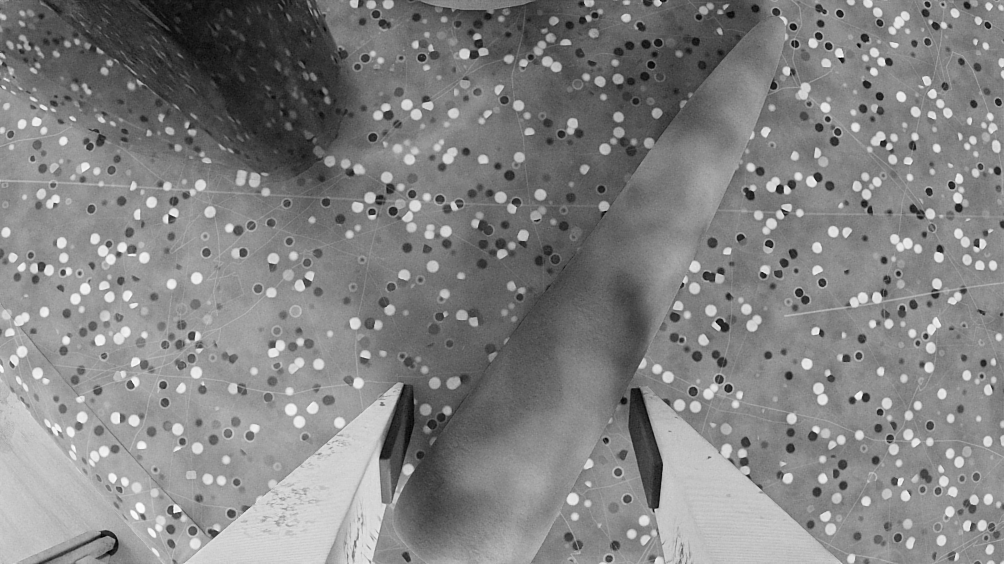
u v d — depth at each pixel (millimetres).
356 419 148
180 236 179
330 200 181
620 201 165
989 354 179
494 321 178
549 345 152
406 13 187
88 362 175
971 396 178
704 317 179
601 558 172
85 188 180
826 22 188
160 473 173
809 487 175
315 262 179
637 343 156
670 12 188
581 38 186
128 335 176
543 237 181
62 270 178
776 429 176
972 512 174
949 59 188
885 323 180
